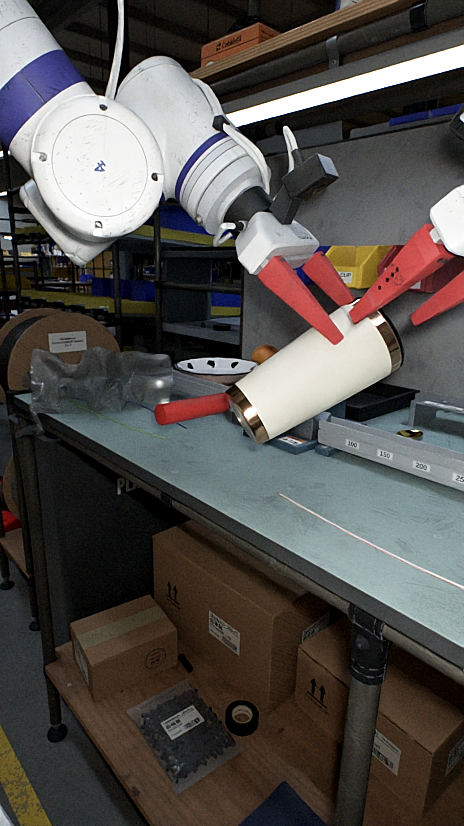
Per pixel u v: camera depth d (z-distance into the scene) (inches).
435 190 35.71
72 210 14.94
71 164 14.59
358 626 17.22
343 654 40.38
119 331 84.71
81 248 21.08
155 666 45.21
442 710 35.46
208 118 20.16
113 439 29.49
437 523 20.61
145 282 99.22
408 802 34.70
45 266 327.89
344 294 22.52
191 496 22.66
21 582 73.32
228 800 35.01
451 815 34.36
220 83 35.31
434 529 20.13
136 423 32.49
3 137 15.63
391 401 35.78
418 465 24.11
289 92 30.73
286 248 19.94
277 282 19.11
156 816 33.90
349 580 16.75
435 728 34.06
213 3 377.14
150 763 37.47
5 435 134.07
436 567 17.58
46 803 43.61
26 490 41.74
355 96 39.34
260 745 39.06
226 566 44.84
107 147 14.73
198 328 80.02
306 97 30.14
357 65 27.18
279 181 45.92
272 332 49.95
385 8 25.83
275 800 34.73
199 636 46.84
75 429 31.09
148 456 27.03
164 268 83.46
